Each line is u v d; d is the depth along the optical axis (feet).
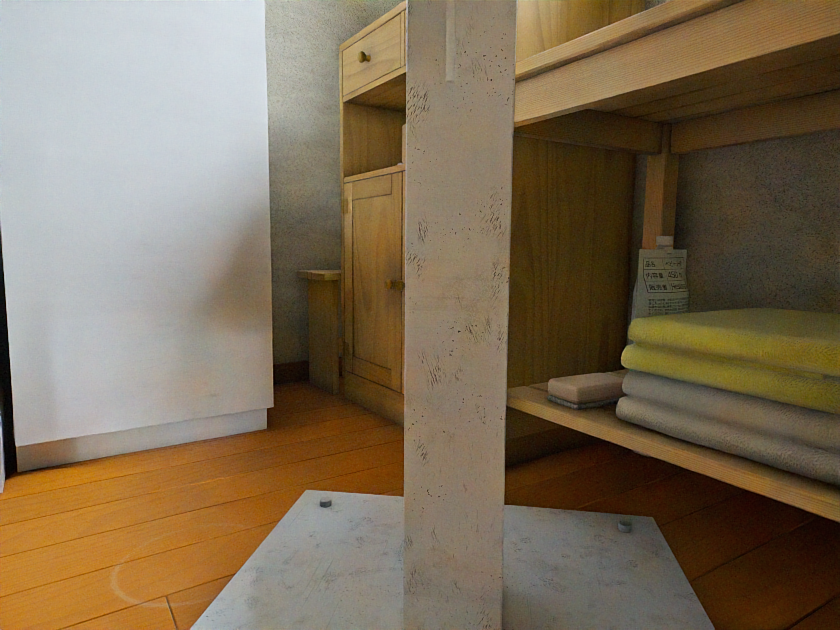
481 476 1.827
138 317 3.522
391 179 4.199
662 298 3.032
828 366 1.820
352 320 4.863
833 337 1.924
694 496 3.132
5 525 2.774
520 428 3.072
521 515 2.787
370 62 4.364
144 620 2.070
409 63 1.728
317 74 5.526
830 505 1.781
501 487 1.821
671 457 2.214
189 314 3.681
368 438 4.010
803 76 2.578
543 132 2.961
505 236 1.737
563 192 3.541
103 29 3.294
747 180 3.327
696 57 1.924
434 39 1.710
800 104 2.908
